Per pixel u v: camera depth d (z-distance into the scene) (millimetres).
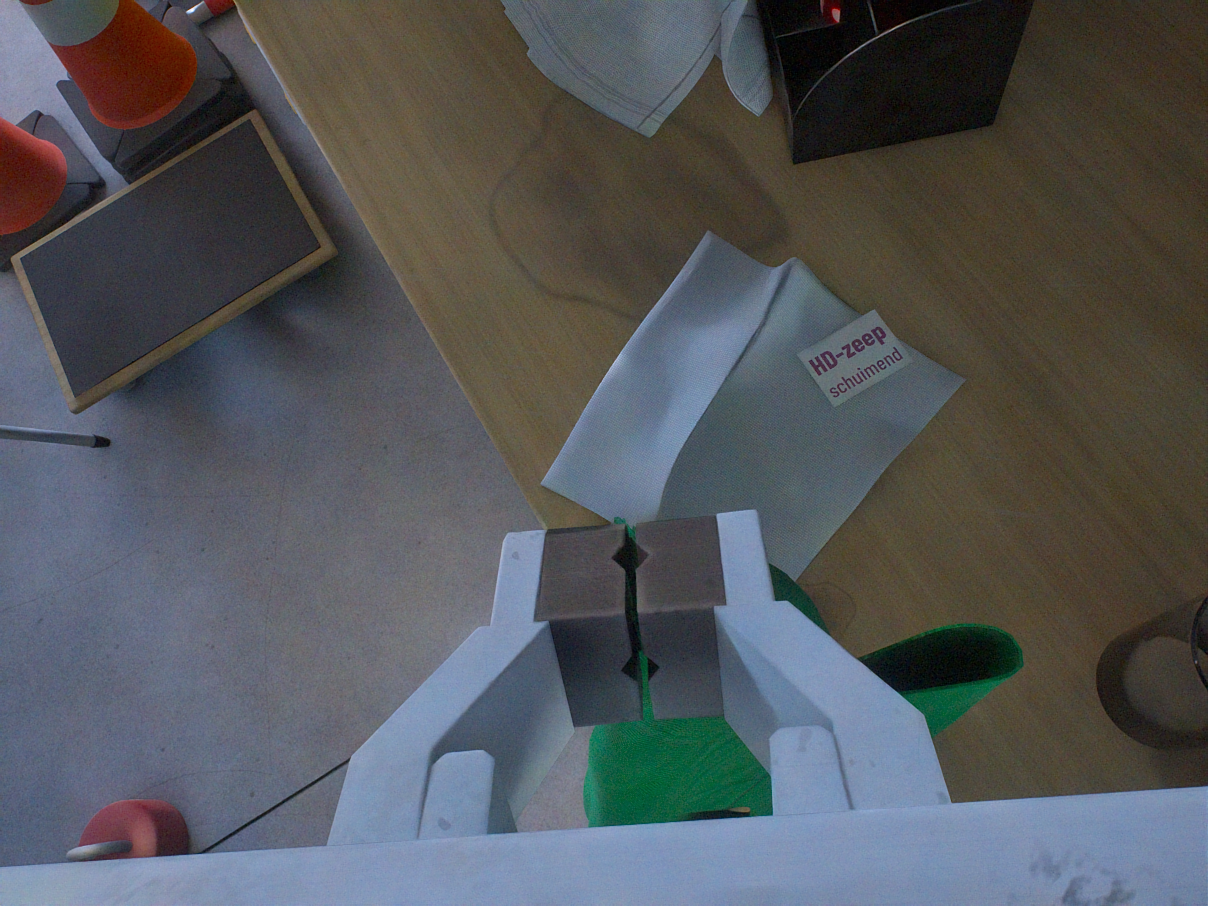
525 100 759
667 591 104
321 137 782
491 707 96
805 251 674
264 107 1994
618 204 713
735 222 691
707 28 738
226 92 1851
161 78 1799
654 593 104
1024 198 659
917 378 630
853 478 613
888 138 681
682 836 71
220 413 1774
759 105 710
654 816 198
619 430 652
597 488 641
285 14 833
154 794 1563
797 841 70
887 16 687
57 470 1795
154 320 1717
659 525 113
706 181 707
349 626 1598
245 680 1599
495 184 738
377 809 85
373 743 91
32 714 1645
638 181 717
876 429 623
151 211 1799
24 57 2163
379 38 805
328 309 1806
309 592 1630
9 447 1830
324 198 1892
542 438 663
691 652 106
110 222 1808
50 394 1853
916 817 70
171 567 1689
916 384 629
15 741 1634
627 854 70
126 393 1824
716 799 244
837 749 84
